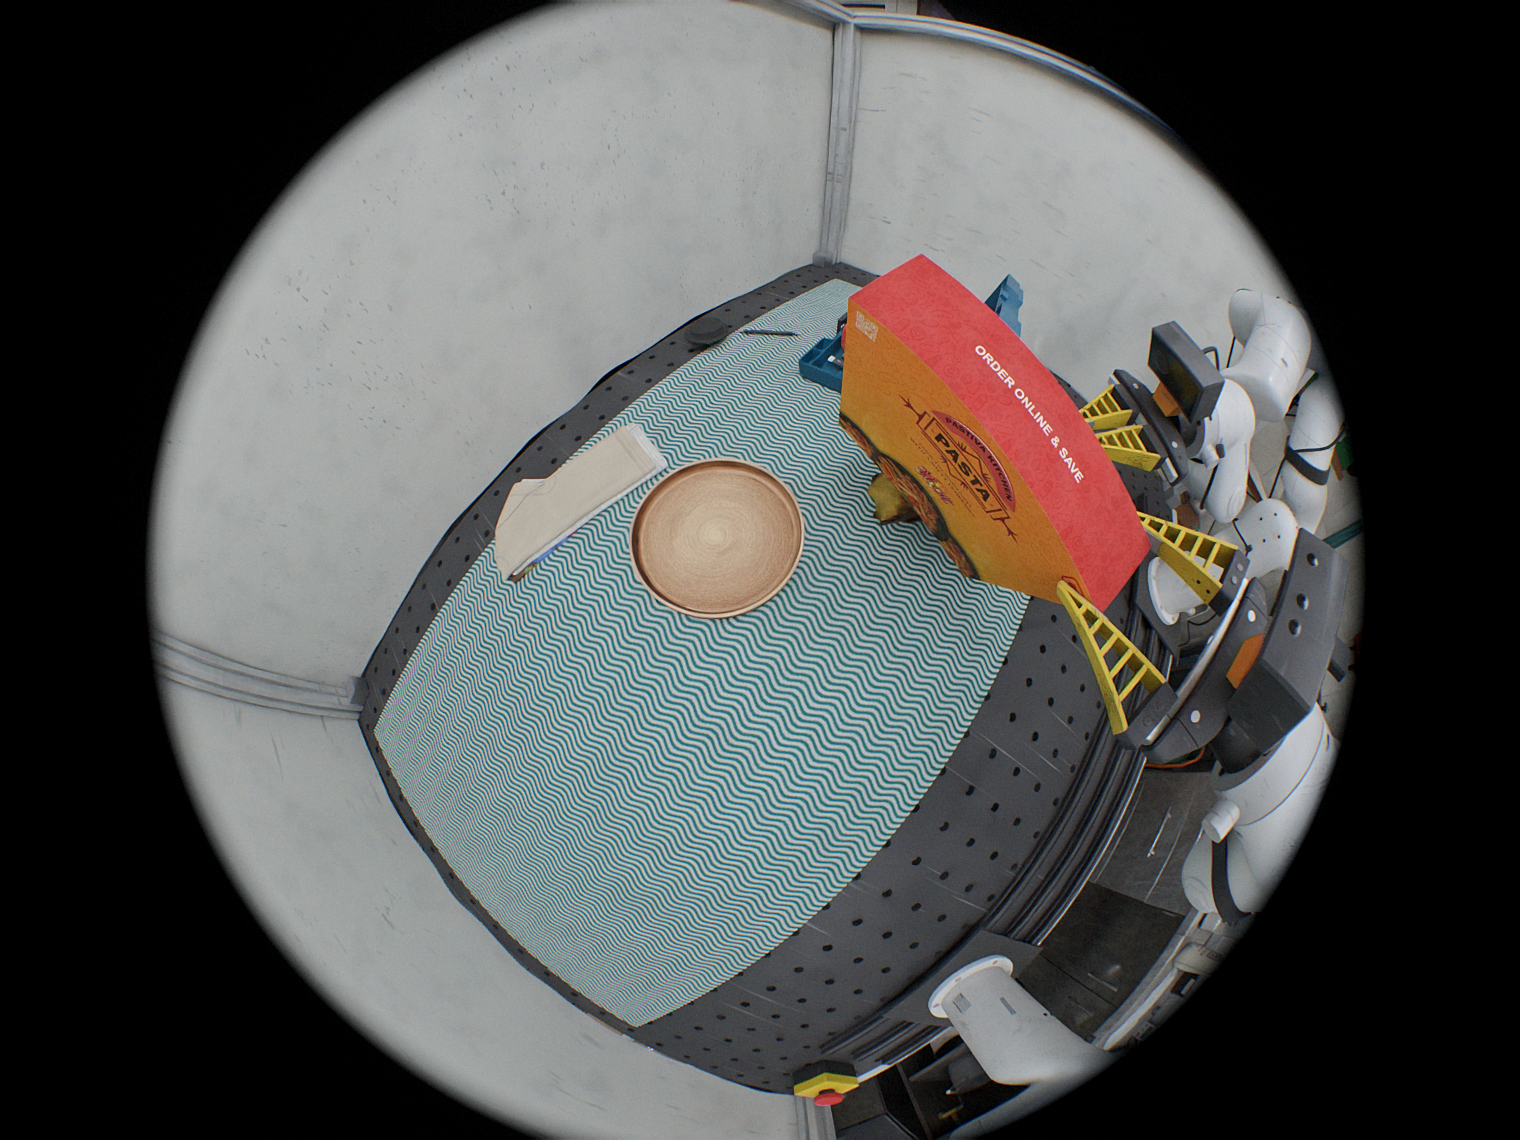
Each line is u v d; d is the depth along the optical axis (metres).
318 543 0.207
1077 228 0.222
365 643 0.335
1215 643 0.062
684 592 0.374
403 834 0.242
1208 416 0.083
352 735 0.279
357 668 0.329
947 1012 0.130
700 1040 0.161
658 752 0.324
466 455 0.383
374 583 0.322
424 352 0.234
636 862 0.279
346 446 0.203
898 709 0.332
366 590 0.310
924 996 0.167
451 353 0.270
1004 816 0.278
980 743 0.313
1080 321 0.387
